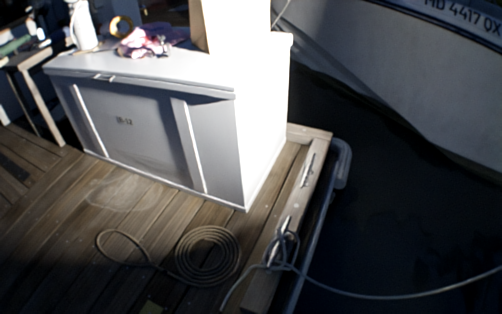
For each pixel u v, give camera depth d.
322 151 1.296
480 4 2.188
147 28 1.079
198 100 0.811
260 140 1.058
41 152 1.494
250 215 1.120
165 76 0.786
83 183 1.280
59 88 1.120
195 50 0.941
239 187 1.025
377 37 1.552
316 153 1.286
